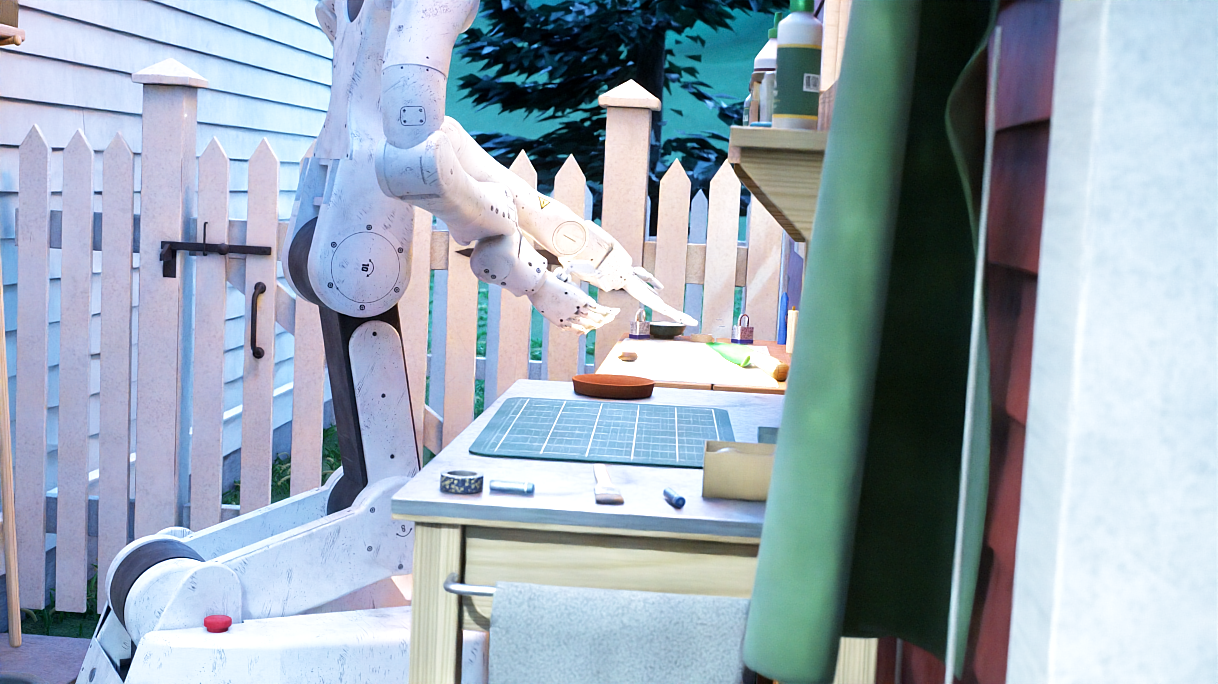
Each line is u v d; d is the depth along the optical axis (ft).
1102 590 2.782
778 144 4.533
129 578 7.614
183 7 14.319
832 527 3.454
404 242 7.843
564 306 8.372
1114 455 2.756
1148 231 2.713
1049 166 3.054
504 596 4.590
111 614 8.065
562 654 4.579
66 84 11.916
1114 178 2.708
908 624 3.990
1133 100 2.692
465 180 7.412
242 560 7.638
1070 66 2.918
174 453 10.986
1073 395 2.755
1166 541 2.765
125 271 10.876
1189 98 2.685
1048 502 2.887
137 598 7.419
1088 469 2.762
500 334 10.732
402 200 7.232
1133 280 2.723
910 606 3.979
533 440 5.807
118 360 10.945
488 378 20.494
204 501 11.005
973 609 3.925
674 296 10.620
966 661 4.061
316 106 19.144
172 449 10.983
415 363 10.795
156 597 7.460
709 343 8.956
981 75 3.560
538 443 5.746
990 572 3.786
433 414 10.891
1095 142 2.707
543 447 5.666
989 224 3.989
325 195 7.747
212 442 10.957
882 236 3.377
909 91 3.372
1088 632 2.792
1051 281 2.974
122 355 10.939
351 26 7.885
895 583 3.986
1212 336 2.723
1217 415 2.737
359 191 7.701
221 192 10.771
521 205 9.166
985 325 3.524
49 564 12.053
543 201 9.243
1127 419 2.748
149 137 10.768
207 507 11.007
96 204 12.638
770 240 10.535
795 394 3.520
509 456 5.475
